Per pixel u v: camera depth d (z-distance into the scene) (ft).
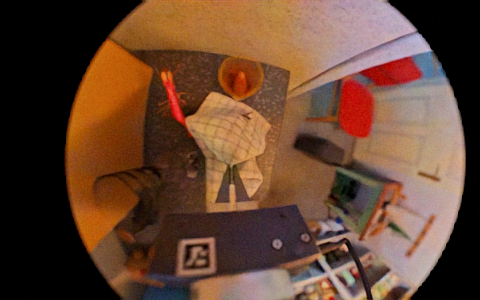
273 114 0.907
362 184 4.776
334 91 3.027
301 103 3.928
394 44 0.358
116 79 0.354
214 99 0.760
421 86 2.213
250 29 0.551
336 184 5.001
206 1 0.336
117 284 0.582
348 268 3.077
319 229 5.138
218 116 0.611
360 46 0.478
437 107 1.803
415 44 0.276
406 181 2.998
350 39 0.459
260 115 0.882
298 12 0.385
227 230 0.239
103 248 0.582
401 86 2.868
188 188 0.891
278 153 4.189
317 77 1.052
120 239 0.813
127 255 0.883
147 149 0.739
